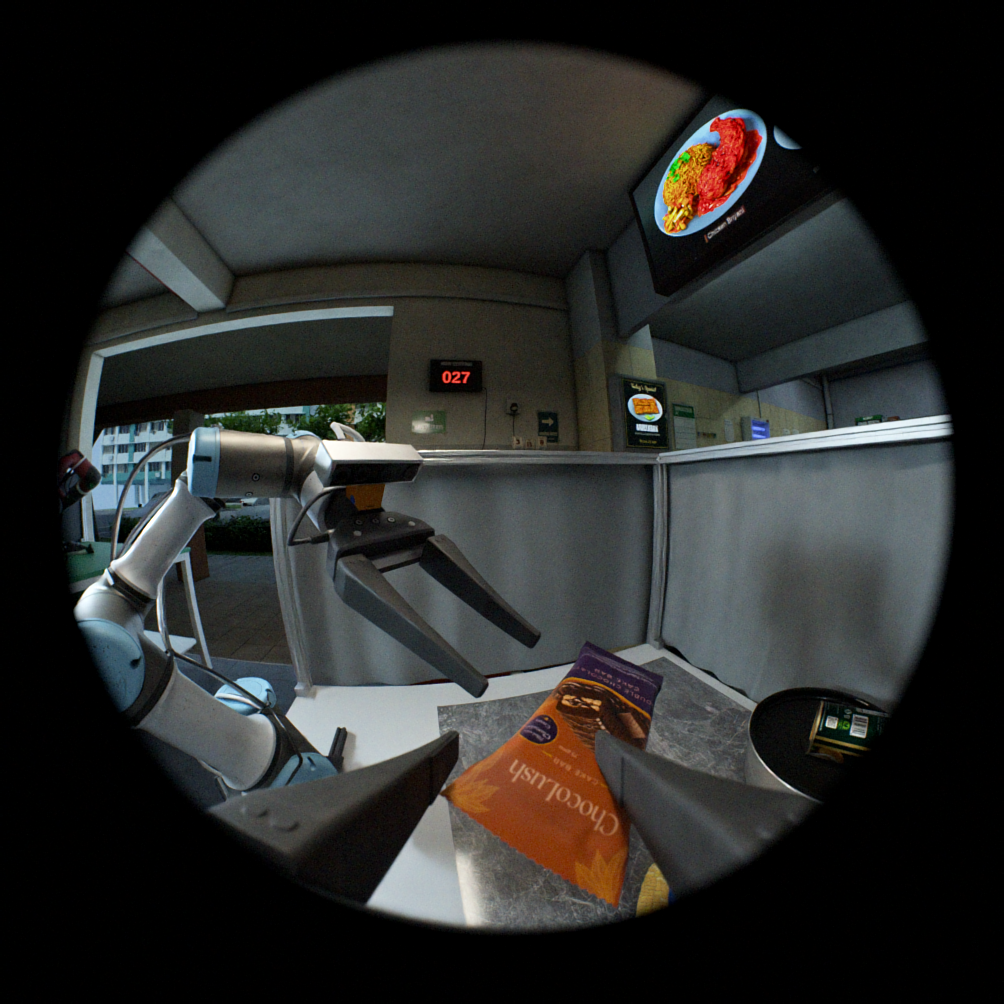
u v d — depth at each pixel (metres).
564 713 0.139
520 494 0.785
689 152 0.735
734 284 1.392
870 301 1.066
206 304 1.351
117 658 0.102
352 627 0.677
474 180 1.150
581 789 0.090
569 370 2.089
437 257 1.788
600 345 1.728
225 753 0.159
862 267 0.851
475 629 0.755
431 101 0.679
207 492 0.195
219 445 0.195
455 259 1.830
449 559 0.240
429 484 0.732
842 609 0.341
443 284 1.872
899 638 0.238
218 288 1.319
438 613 0.737
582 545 0.824
